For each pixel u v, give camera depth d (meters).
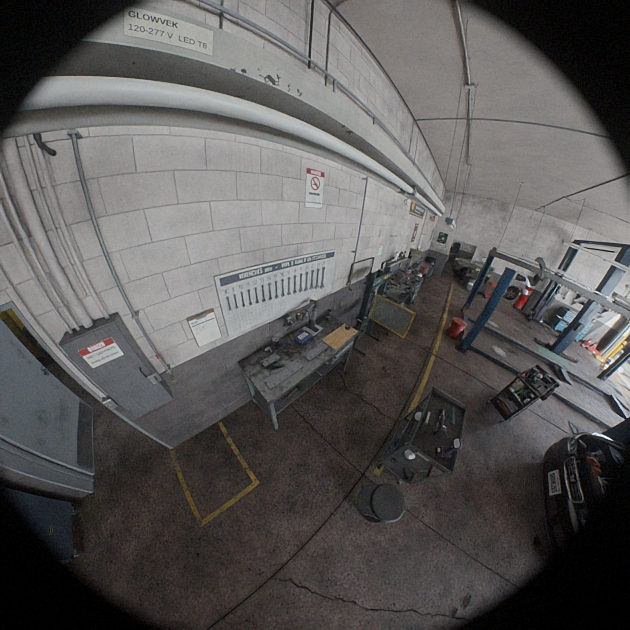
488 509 0.888
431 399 1.436
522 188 2.670
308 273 1.890
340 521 1.088
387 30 0.577
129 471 1.140
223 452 1.592
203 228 0.972
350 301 3.076
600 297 1.569
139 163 0.554
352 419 2.053
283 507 1.193
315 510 1.180
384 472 1.469
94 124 0.080
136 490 1.014
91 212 0.470
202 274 1.108
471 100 1.053
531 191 2.543
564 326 3.530
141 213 0.680
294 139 0.249
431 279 7.154
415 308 4.670
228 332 1.468
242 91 0.134
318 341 2.066
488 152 1.999
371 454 1.657
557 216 2.962
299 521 1.090
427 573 0.590
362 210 2.005
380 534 0.955
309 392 2.399
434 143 2.510
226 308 1.352
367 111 1.271
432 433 1.149
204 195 0.876
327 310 2.614
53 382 1.052
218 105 0.123
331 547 0.895
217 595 0.488
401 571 0.654
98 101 0.057
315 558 0.818
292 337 2.082
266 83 0.124
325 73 0.798
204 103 0.114
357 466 1.550
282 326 1.834
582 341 3.170
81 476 0.800
